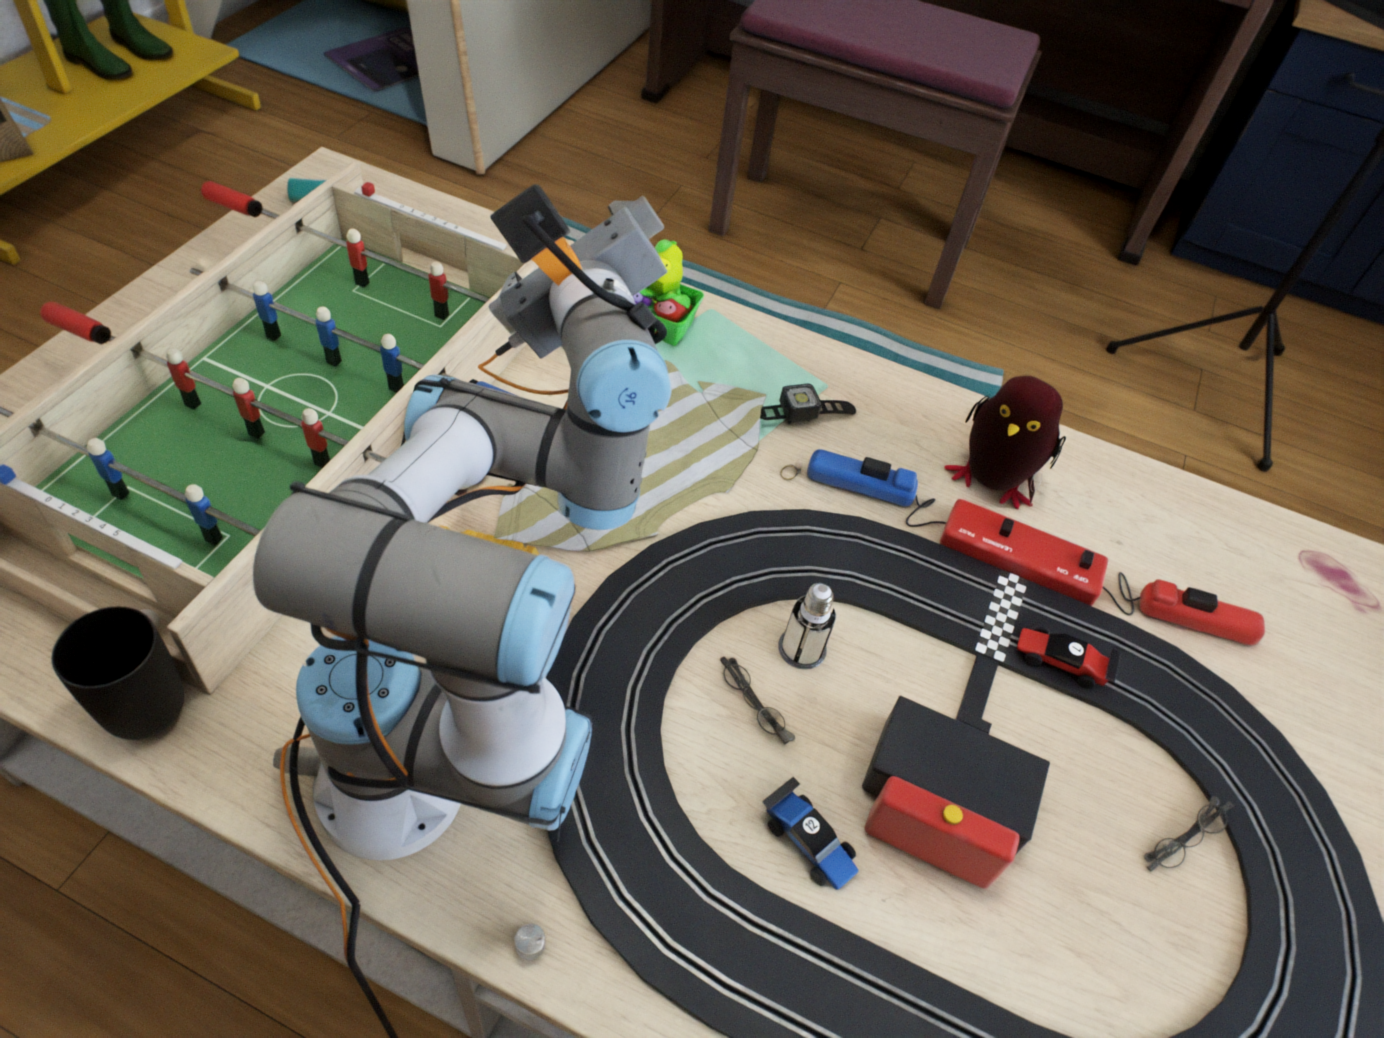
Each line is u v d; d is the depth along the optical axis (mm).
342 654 768
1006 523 1139
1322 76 2140
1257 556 1202
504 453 752
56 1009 1253
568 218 2406
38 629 981
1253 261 2462
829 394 1307
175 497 987
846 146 2738
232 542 1032
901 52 1988
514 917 855
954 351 2236
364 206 1299
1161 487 1259
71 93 2253
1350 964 893
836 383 1321
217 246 1371
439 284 1226
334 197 1312
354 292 1295
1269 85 2193
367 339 1242
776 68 2077
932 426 1288
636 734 965
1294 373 2306
